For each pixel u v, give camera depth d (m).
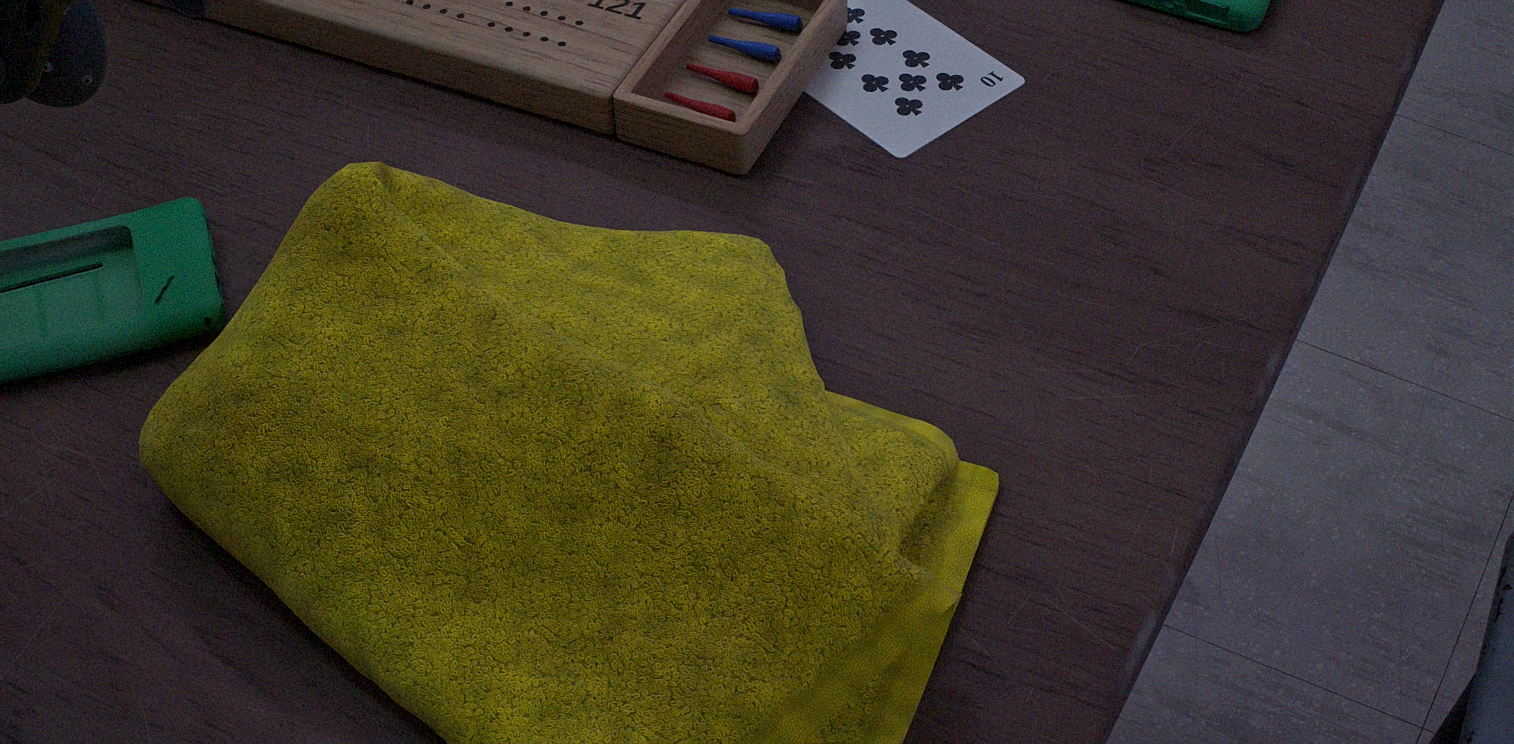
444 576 0.592
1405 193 1.827
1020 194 0.741
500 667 0.582
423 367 0.613
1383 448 1.635
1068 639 0.617
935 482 0.640
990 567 0.634
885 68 0.786
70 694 0.605
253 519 0.606
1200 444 0.665
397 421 0.604
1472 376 1.684
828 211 0.736
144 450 0.635
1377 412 1.659
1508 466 1.621
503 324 0.618
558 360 0.610
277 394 0.613
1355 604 1.536
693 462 0.596
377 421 0.605
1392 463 1.624
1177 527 0.644
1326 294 1.746
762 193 0.742
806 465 0.619
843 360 0.690
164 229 0.716
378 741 0.595
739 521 0.592
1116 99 0.775
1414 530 1.581
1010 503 0.651
